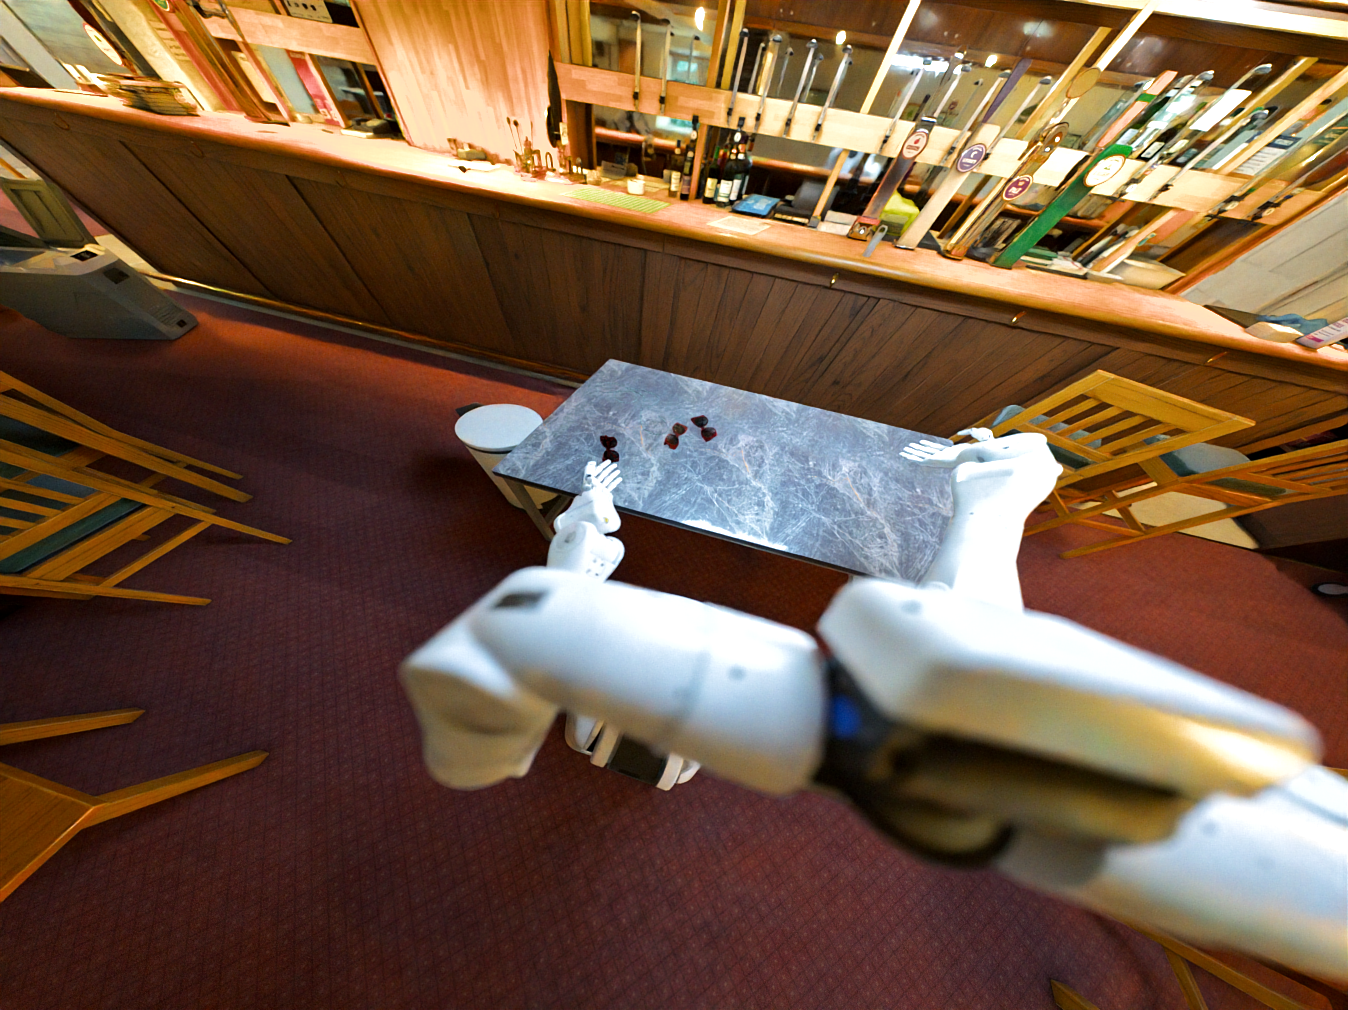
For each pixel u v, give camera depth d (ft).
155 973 2.377
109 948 2.419
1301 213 5.440
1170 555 6.101
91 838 2.725
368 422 6.019
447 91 6.841
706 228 4.089
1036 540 5.975
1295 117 4.769
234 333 7.268
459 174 4.477
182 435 5.389
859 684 0.452
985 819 0.451
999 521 1.482
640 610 0.569
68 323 6.300
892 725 0.381
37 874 2.586
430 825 2.976
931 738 0.384
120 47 4.920
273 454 5.345
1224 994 2.858
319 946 2.521
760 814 3.261
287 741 3.223
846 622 0.503
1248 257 8.413
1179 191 5.584
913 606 0.426
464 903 2.723
